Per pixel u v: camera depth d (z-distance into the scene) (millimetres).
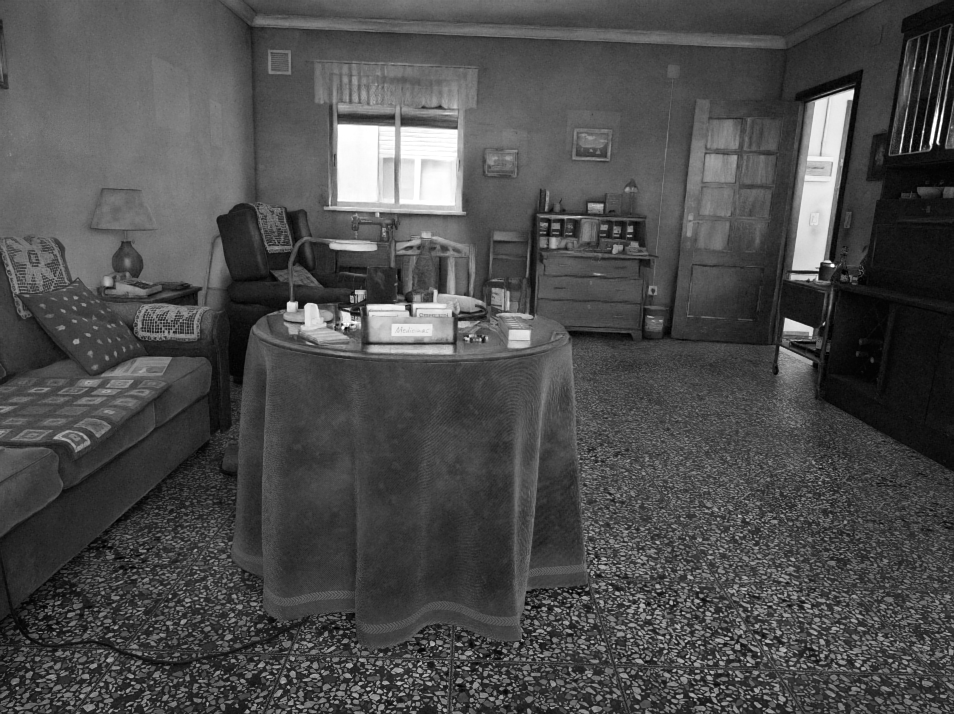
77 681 1546
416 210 6107
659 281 6282
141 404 2185
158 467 2422
